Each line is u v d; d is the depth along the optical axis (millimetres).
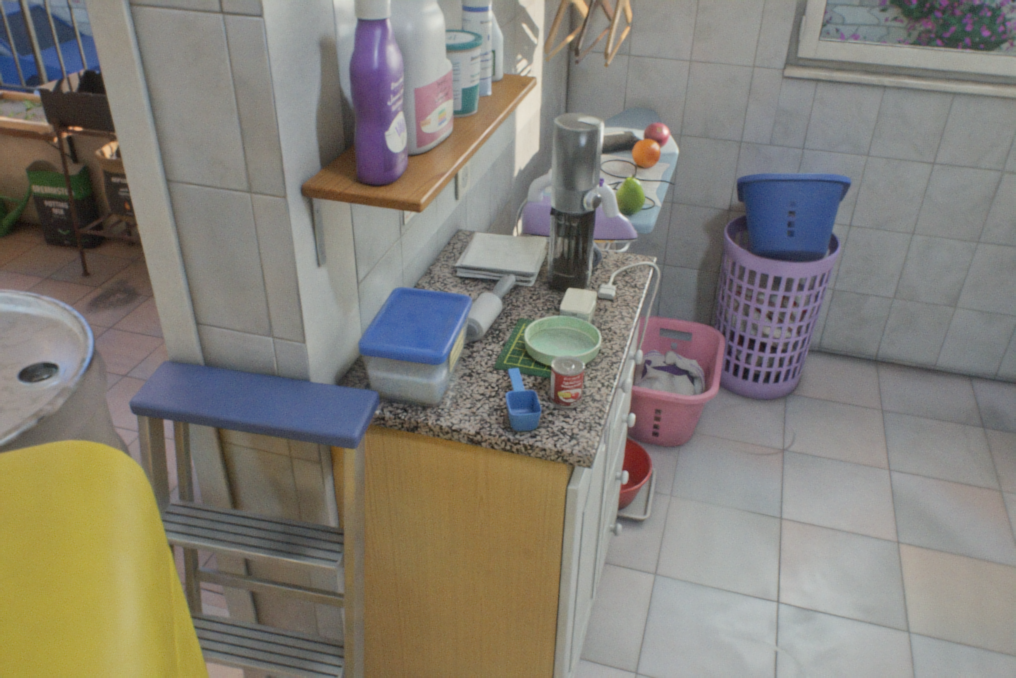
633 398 2659
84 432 1582
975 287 2948
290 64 1195
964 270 2929
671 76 2869
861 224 2947
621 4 2189
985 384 3077
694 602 2235
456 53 1472
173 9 1140
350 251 1488
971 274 2929
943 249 2912
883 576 2320
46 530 632
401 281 1751
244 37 1131
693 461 2700
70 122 3261
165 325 1427
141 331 3274
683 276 3235
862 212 2924
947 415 2921
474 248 1902
